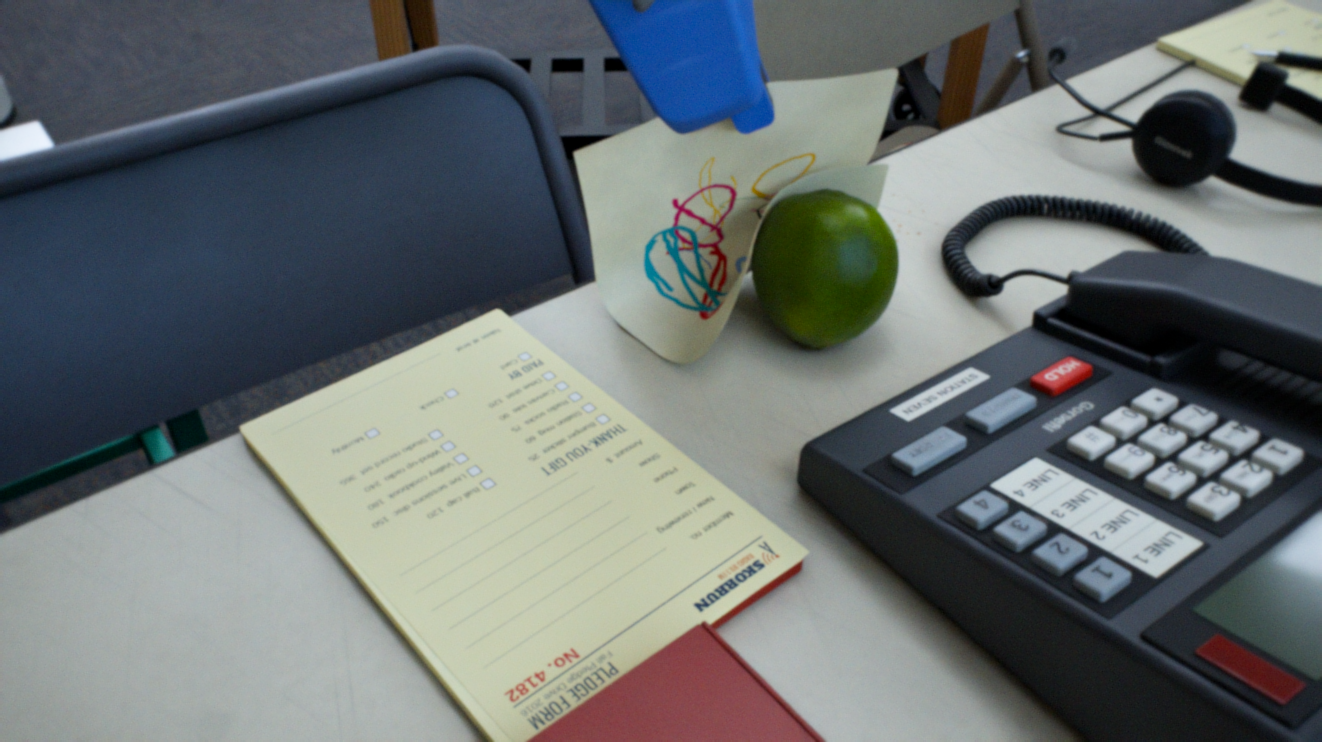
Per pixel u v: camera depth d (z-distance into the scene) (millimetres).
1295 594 358
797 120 505
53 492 1508
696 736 362
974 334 569
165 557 456
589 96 2022
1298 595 357
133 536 464
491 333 556
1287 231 642
